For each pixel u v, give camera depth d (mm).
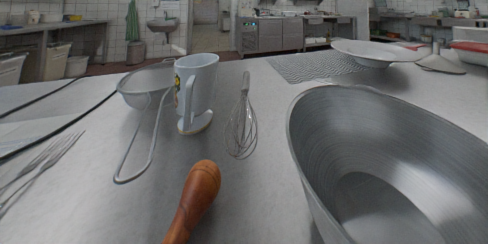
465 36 2283
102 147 220
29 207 154
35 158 202
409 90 375
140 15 2798
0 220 144
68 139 229
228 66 525
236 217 147
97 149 217
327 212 94
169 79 395
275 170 189
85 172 186
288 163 198
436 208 147
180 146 222
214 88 268
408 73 472
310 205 120
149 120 273
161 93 276
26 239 132
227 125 238
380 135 207
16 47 1738
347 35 3999
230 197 162
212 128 255
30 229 138
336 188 169
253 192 167
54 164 196
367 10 3492
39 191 167
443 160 162
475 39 2220
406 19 3560
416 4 3892
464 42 637
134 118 278
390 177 177
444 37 3402
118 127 257
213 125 262
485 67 522
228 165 195
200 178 152
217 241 132
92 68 2357
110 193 165
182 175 183
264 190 169
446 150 162
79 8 2526
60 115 285
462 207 139
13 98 338
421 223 142
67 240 132
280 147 221
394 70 495
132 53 2484
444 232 135
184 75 239
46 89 375
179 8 3019
